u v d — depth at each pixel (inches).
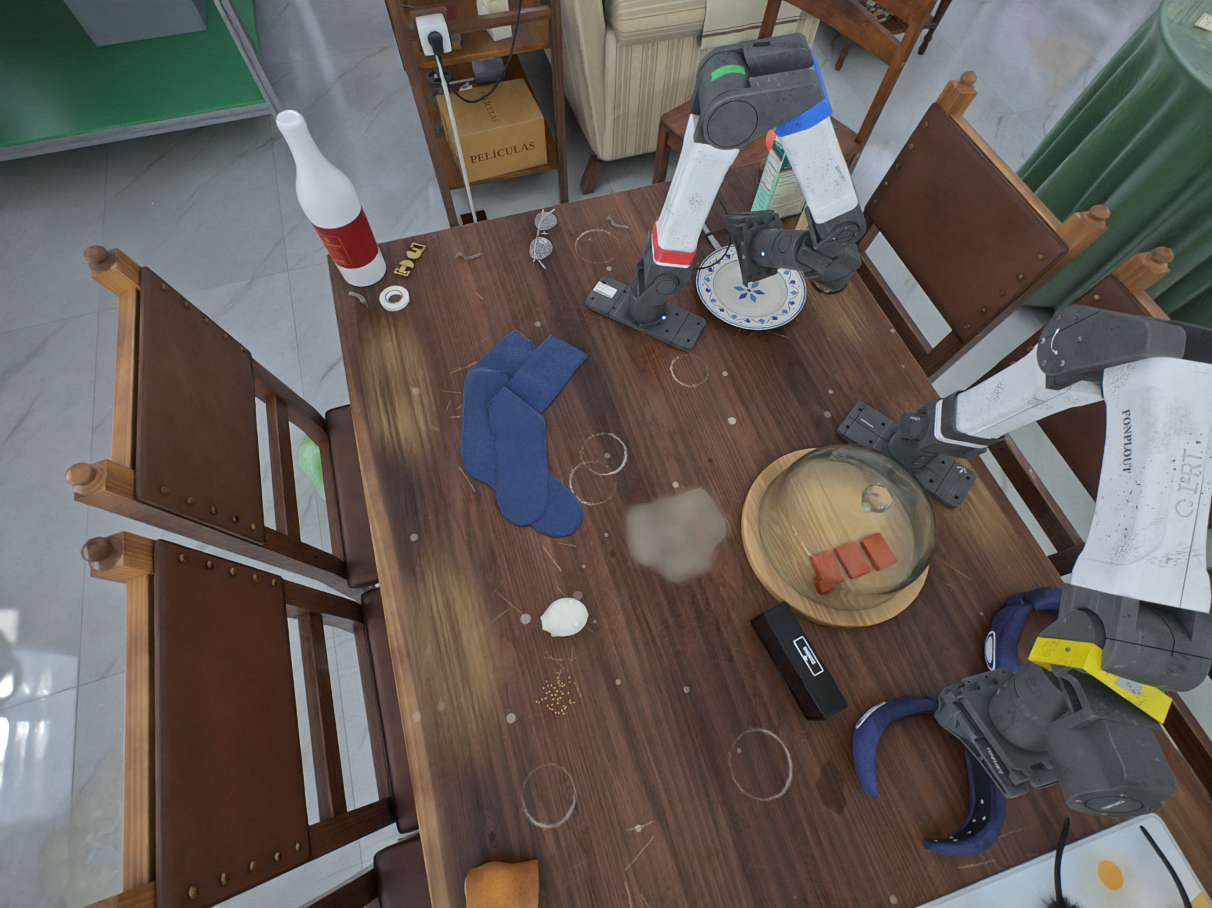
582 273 40.01
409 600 30.07
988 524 32.70
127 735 21.33
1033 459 68.22
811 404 35.86
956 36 105.79
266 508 63.24
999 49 104.34
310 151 30.85
